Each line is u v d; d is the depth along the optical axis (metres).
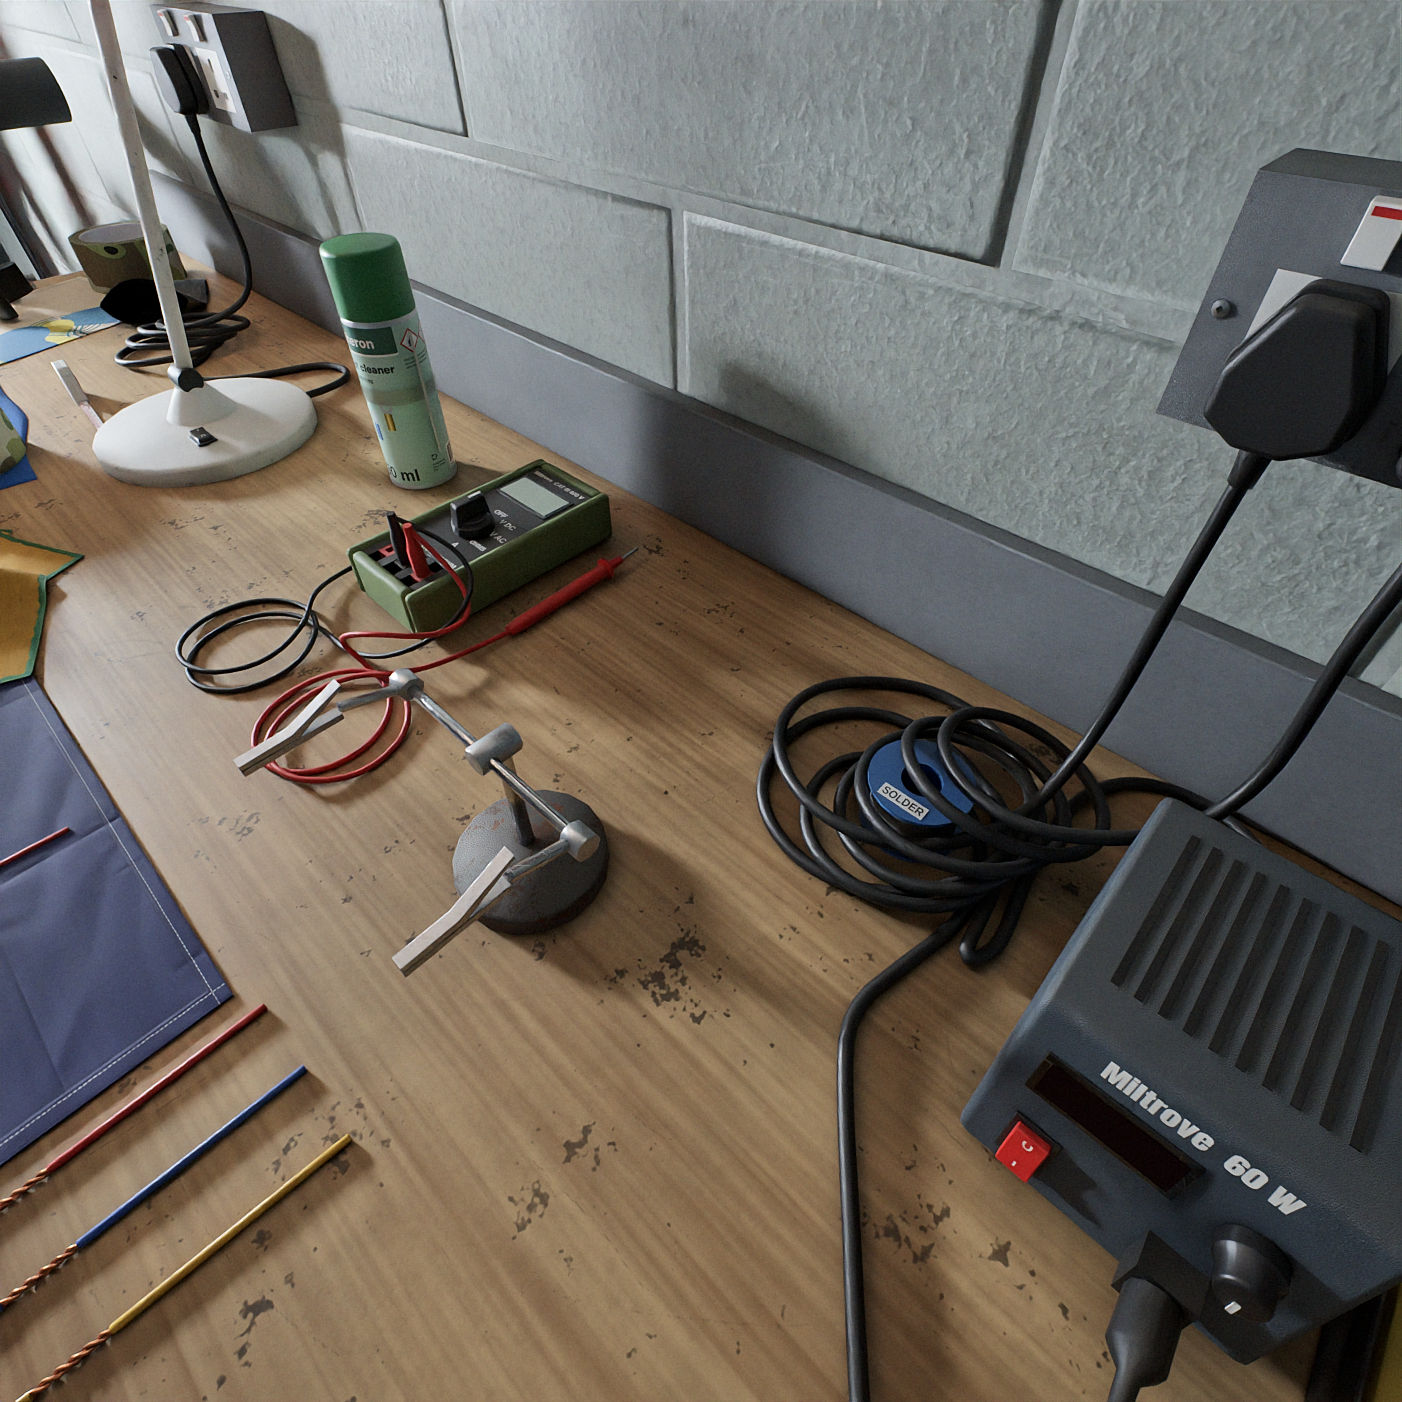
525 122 0.549
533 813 0.405
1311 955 0.270
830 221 0.428
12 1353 0.268
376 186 0.723
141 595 0.567
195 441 0.686
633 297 0.565
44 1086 0.327
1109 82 0.314
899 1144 0.313
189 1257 0.287
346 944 0.374
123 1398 0.260
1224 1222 0.243
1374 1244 0.214
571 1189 0.302
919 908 0.370
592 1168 0.307
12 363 0.861
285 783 0.444
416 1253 0.288
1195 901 0.286
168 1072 0.333
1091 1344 0.269
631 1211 0.297
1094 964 0.268
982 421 0.426
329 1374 0.264
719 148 0.452
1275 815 0.408
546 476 0.612
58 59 1.130
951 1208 0.298
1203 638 0.386
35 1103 0.323
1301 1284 0.232
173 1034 0.342
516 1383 0.262
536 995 0.357
